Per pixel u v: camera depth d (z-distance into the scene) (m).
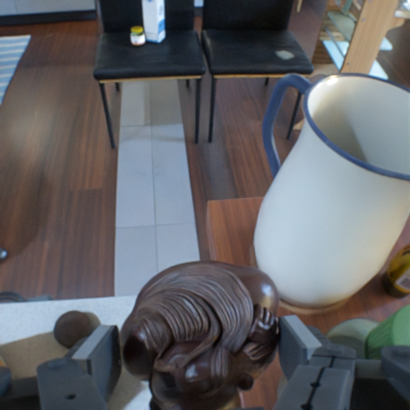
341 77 0.213
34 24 2.696
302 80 0.227
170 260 1.459
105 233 1.518
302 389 0.069
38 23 2.708
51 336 0.372
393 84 0.212
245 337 0.128
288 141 1.949
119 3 1.592
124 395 0.341
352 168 0.171
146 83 2.216
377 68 1.838
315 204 0.205
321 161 0.188
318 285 0.242
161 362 0.121
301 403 0.064
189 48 1.602
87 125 1.942
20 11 2.562
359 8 1.515
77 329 0.365
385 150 0.243
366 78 0.215
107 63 1.494
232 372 0.117
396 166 0.240
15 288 1.330
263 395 0.247
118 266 1.426
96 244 1.482
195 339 0.126
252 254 0.322
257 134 1.969
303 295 0.261
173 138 1.909
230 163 1.818
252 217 0.347
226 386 0.114
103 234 1.514
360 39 1.573
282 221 0.233
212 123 1.799
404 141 0.223
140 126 1.959
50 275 1.378
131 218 1.575
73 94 2.115
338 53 1.905
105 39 1.632
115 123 1.962
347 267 0.224
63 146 1.831
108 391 0.117
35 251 1.439
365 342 0.151
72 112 2.007
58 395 0.070
